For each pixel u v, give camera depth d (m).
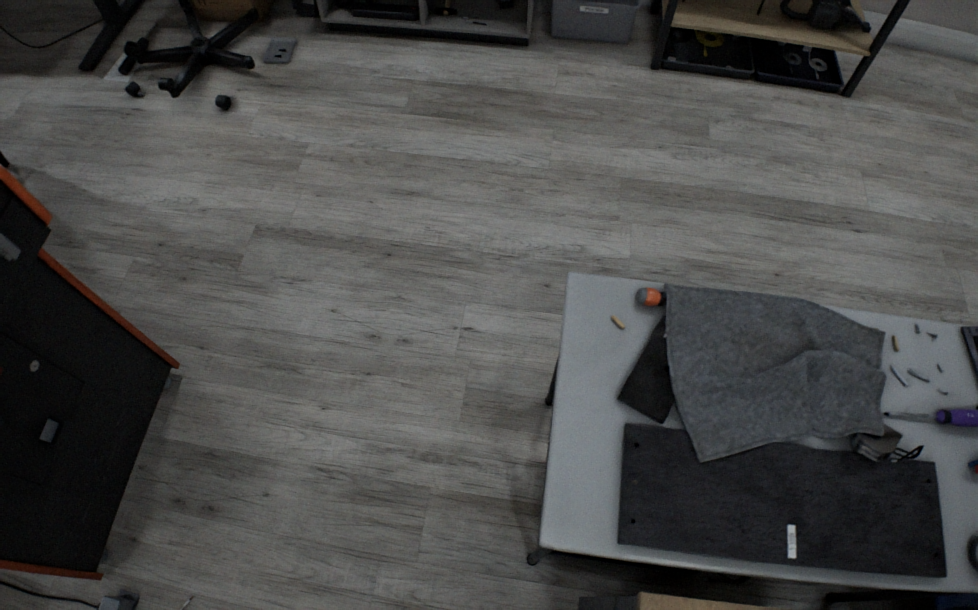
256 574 1.531
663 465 0.917
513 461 1.667
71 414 1.338
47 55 2.599
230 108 2.364
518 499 1.617
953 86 2.389
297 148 2.248
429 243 2.027
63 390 1.304
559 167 2.177
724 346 1.007
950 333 1.029
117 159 2.251
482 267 1.976
